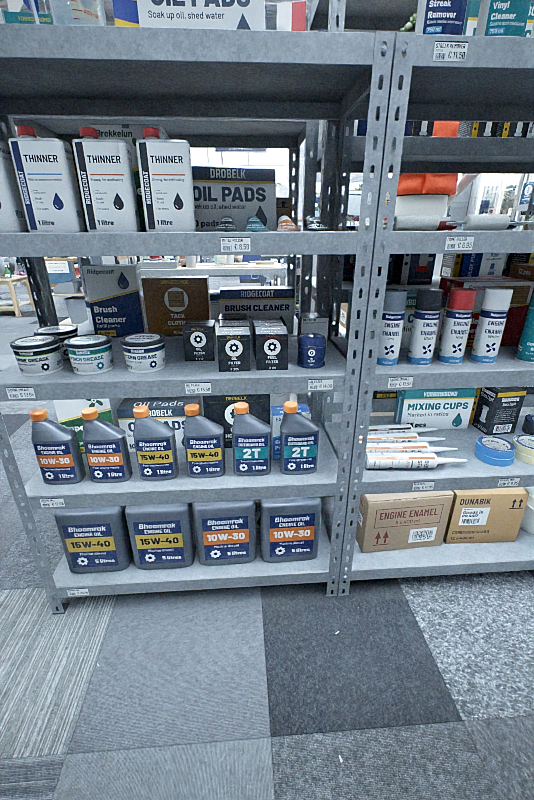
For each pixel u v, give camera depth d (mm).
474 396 1388
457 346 1039
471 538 1386
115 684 1076
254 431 1103
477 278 1232
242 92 995
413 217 885
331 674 1098
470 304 995
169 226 870
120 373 1011
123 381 963
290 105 1075
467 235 875
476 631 1214
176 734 968
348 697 1043
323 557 1338
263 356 1012
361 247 868
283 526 1250
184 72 869
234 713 1010
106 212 852
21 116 1066
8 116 1046
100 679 1088
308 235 853
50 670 1111
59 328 1133
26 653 1156
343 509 1175
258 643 1181
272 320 1134
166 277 1300
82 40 694
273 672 1103
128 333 1354
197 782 883
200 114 1069
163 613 1276
